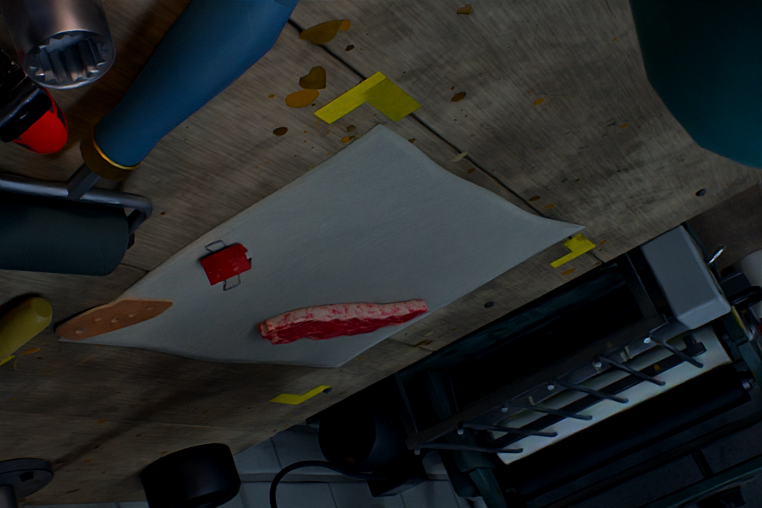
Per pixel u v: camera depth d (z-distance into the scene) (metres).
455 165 0.577
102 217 0.442
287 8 0.349
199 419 0.836
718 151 0.059
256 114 0.453
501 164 0.599
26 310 0.521
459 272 0.742
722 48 0.052
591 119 0.589
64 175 0.441
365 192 0.564
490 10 0.447
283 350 0.754
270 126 0.467
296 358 0.783
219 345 0.696
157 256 0.543
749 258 1.420
